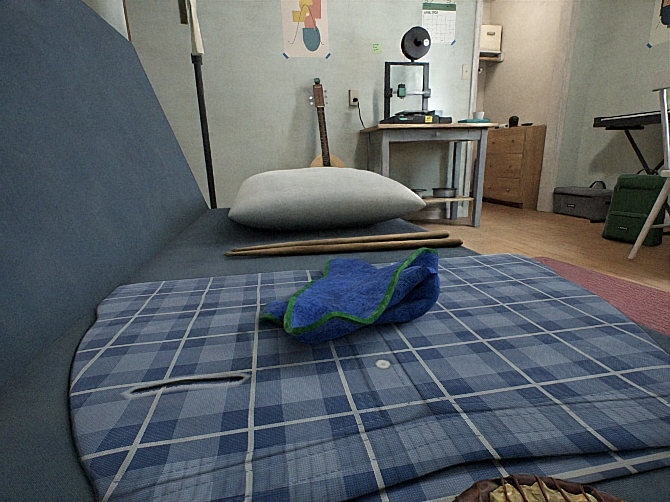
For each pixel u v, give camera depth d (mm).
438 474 175
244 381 249
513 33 4027
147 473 176
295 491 165
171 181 880
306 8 2589
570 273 1635
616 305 1285
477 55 2896
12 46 436
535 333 305
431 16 2762
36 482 179
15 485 177
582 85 3141
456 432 197
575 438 191
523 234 2479
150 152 806
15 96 404
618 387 231
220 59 2572
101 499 165
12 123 381
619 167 2931
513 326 318
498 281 431
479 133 2598
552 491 147
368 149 2829
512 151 3604
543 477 154
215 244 679
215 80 2600
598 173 3120
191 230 823
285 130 2777
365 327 324
